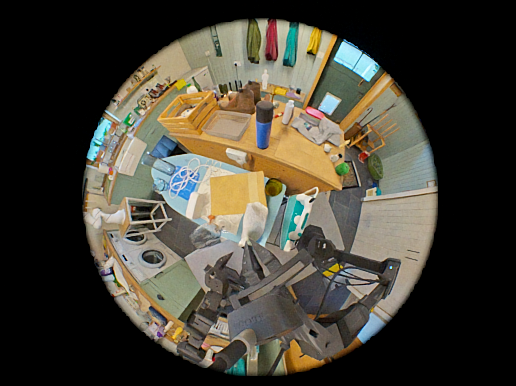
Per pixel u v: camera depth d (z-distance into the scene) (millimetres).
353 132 1241
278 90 1134
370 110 696
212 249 500
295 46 398
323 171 510
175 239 1272
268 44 439
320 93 1149
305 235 501
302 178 643
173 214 1325
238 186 472
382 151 1207
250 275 124
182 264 1071
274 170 705
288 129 548
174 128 495
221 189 469
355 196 1399
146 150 879
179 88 776
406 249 362
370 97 593
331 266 1241
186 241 1275
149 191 1172
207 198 467
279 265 124
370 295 69
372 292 72
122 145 578
